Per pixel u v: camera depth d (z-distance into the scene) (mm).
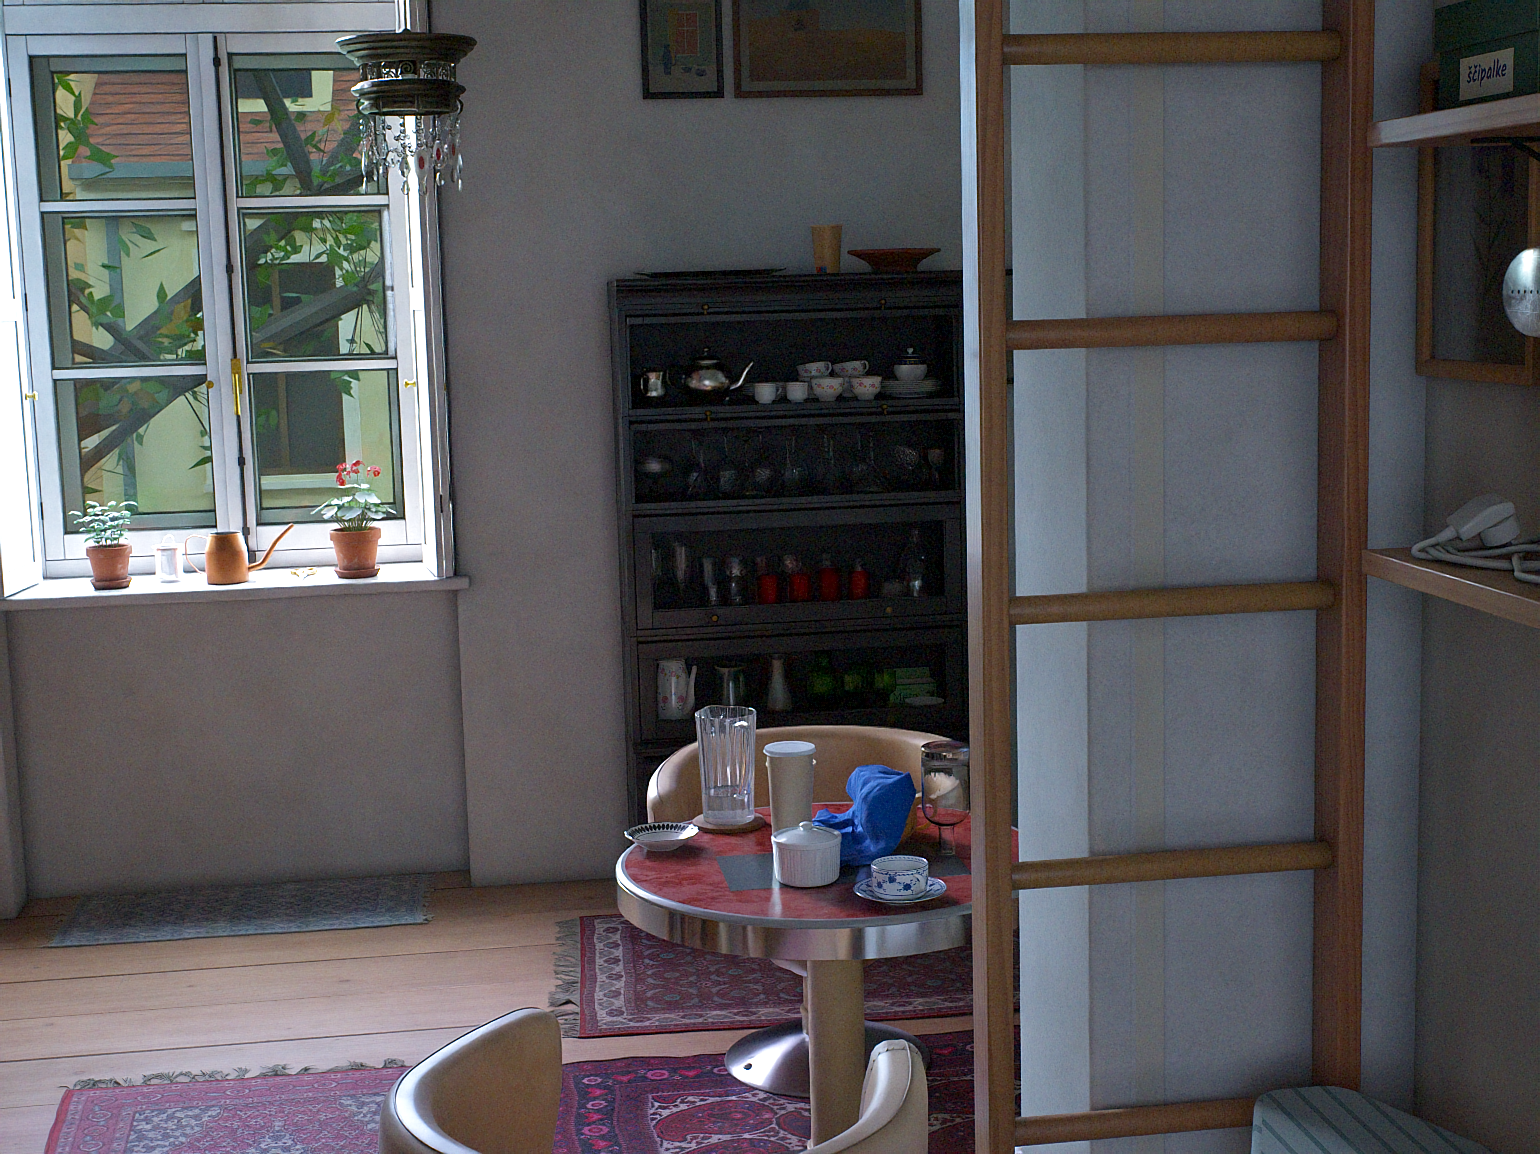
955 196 5820
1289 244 2178
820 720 5654
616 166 5673
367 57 4792
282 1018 4868
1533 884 2043
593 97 5639
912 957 5159
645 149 5678
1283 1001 2293
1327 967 2240
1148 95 2132
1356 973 2216
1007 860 2141
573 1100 4318
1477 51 1737
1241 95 2149
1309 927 2286
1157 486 2190
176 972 5216
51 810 5861
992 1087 2173
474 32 5571
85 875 5900
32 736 5826
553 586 5803
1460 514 1823
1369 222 2106
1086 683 2224
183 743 5890
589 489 5781
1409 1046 2323
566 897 5761
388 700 5958
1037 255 2333
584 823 5907
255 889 5897
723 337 5762
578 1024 4765
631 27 5629
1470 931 2179
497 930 5484
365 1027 4794
